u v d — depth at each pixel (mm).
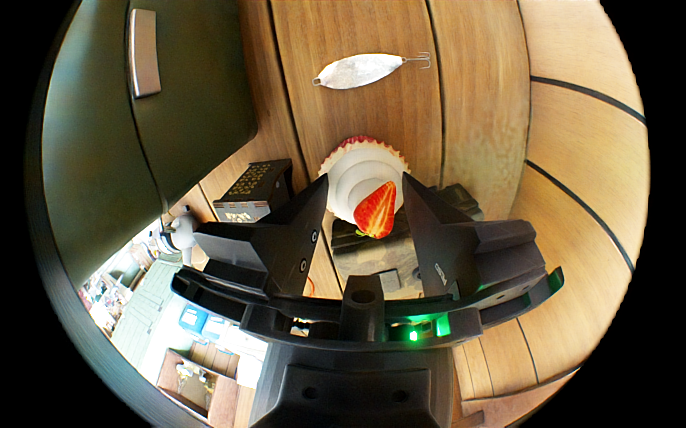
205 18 75
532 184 157
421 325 54
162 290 1030
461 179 180
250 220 120
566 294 67
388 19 120
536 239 144
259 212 117
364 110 154
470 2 101
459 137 160
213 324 936
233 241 52
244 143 137
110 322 574
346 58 135
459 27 116
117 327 470
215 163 98
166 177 60
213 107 95
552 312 77
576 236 77
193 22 66
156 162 55
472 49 123
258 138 166
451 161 171
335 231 182
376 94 148
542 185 139
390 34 125
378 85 145
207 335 843
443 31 120
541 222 138
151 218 52
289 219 80
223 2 89
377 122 158
